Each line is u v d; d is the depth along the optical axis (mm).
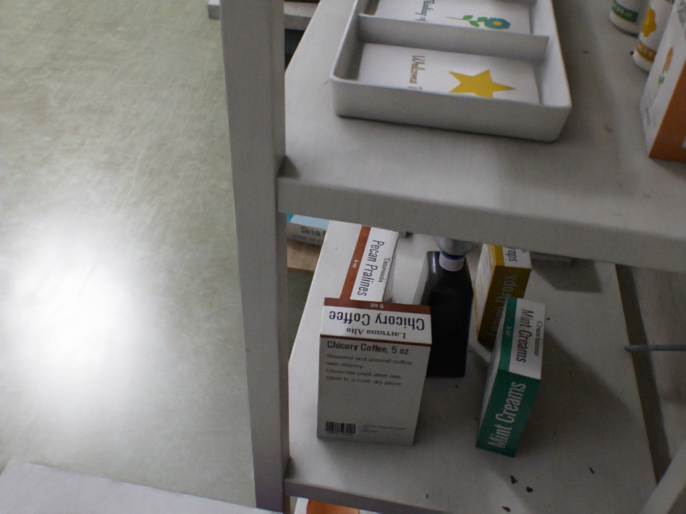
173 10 3519
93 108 2782
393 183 436
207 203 2362
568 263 896
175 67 3070
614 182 449
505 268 726
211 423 1713
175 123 2728
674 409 734
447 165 454
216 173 2493
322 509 981
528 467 680
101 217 2280
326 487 654
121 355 1857
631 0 606
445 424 712
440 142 474
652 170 461
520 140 481
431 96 467
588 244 424
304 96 512
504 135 480
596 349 798
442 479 666
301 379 746
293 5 1386
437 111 475
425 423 712
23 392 1754
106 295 2019
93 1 3553
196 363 1850
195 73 3038
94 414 1716
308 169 443
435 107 473
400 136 478
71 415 1711
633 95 538
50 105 2783
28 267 2089
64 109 2765
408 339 595
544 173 453
